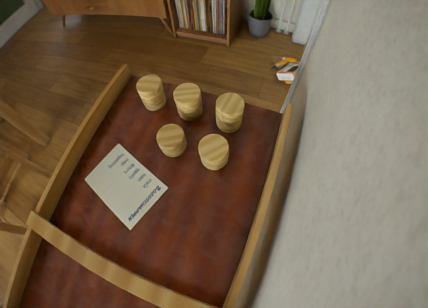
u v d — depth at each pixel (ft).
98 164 1.346
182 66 4.918
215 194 1.251
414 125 0.293
